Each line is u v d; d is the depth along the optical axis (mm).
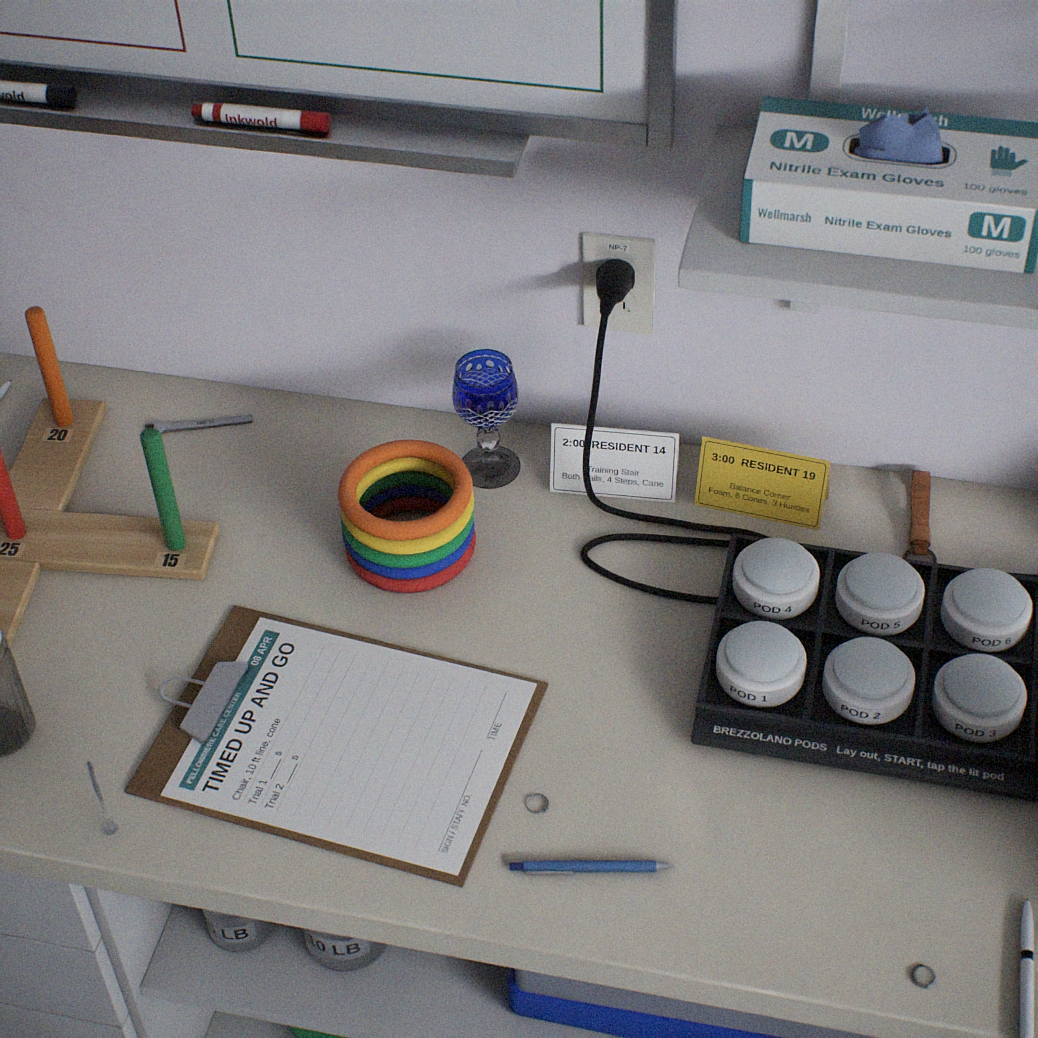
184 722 1696
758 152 1505
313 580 1826
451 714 1698
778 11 1567
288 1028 2078
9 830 1633
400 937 1567
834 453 1903
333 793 1642
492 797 1633
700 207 1560
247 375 2023
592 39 1614
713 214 1552
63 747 1695
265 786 1650
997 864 1569
